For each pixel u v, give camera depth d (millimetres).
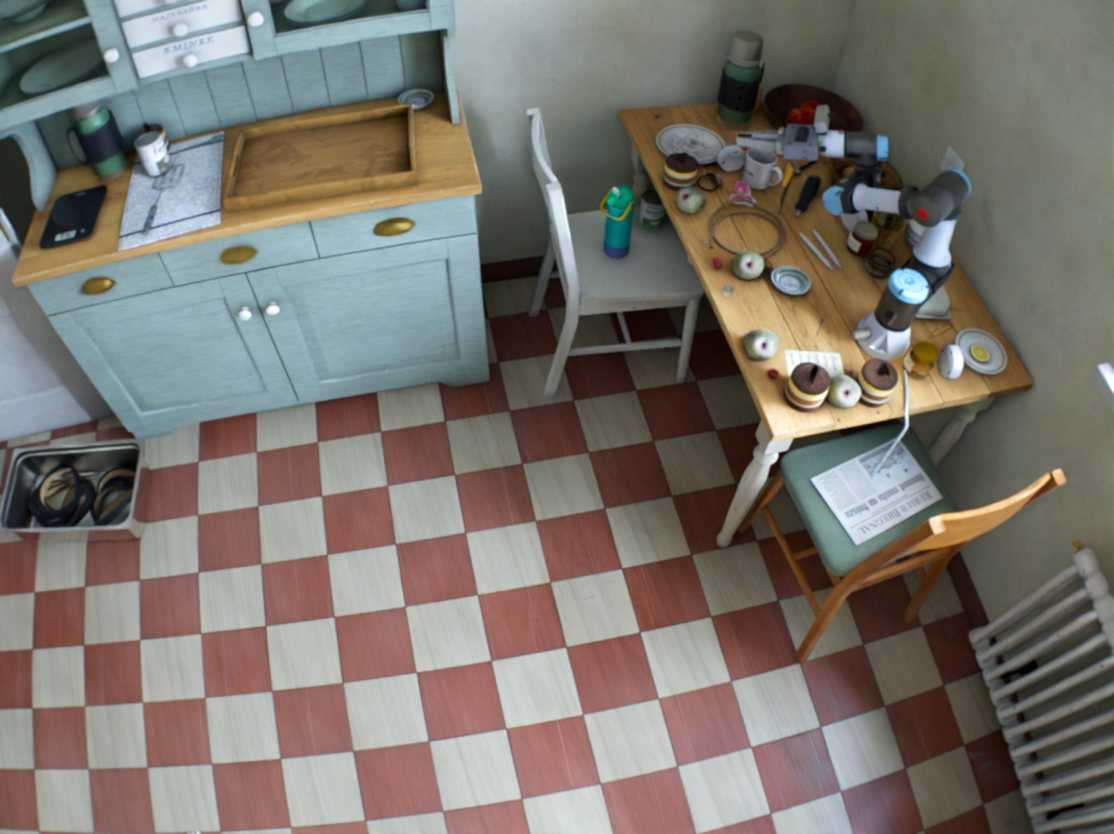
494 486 2378
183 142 1977
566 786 1877
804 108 2186
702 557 2251
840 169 2102
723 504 2349
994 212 1737
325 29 1562
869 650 2078
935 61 1791
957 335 1744
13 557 2180
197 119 1960
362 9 1677
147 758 1856
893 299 1599
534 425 2502
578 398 2562
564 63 2127
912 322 1790
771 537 2288
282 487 2363
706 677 2047
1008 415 1844
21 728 1858
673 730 1963
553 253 2490
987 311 1821
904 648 2076
